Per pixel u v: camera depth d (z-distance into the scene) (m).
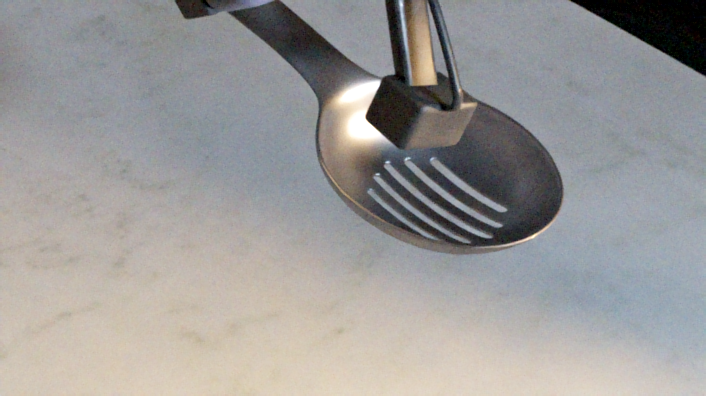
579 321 0.854
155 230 0.906
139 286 0.876
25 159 0.949
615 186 0.926
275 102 0.982
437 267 0.883
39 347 0.845
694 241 0.894
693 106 0.974
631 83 0.990
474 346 0.842
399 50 0.620
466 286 0.873
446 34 0.605
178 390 0.824
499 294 0.868
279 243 0.897
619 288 0.870
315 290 0.872
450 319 0.856
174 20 1.040
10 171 0.942
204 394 0.822
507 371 0.830
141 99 0.985
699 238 0.895
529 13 1.041
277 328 0.853
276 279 0.878
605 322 0.853
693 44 1.994
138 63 1.010
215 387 0.825
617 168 0.936
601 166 0.938
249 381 0.828
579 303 0.863
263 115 0.973
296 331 0.852
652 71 0.998
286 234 0.902
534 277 0.876
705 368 0.829
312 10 1.046
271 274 0.881
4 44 1.026
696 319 0.853
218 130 0.964
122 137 0.961
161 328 0.854
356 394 0.821
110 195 0.926
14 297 0.871
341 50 1.016
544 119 0.967
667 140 0.953
